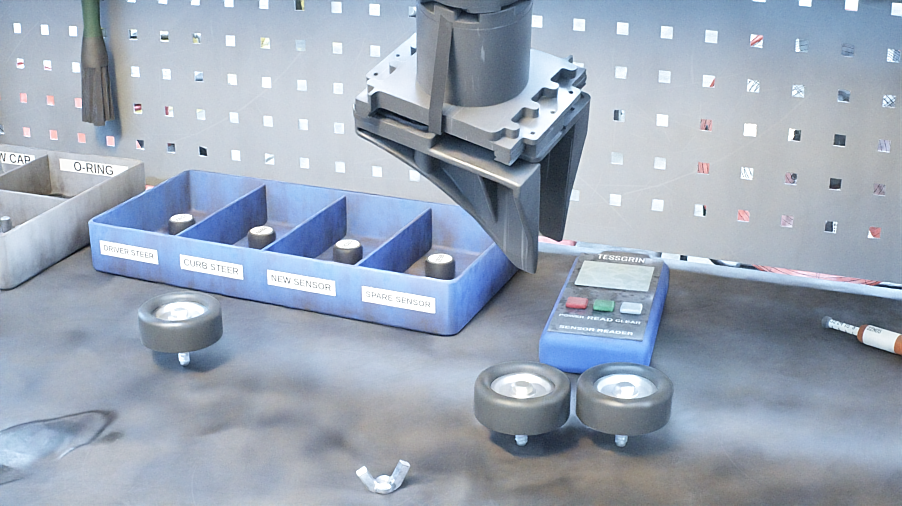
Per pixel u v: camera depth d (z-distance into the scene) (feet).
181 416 2.662
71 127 4.176
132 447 2.532
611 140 3.538
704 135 3.439
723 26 3.318
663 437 2.600
